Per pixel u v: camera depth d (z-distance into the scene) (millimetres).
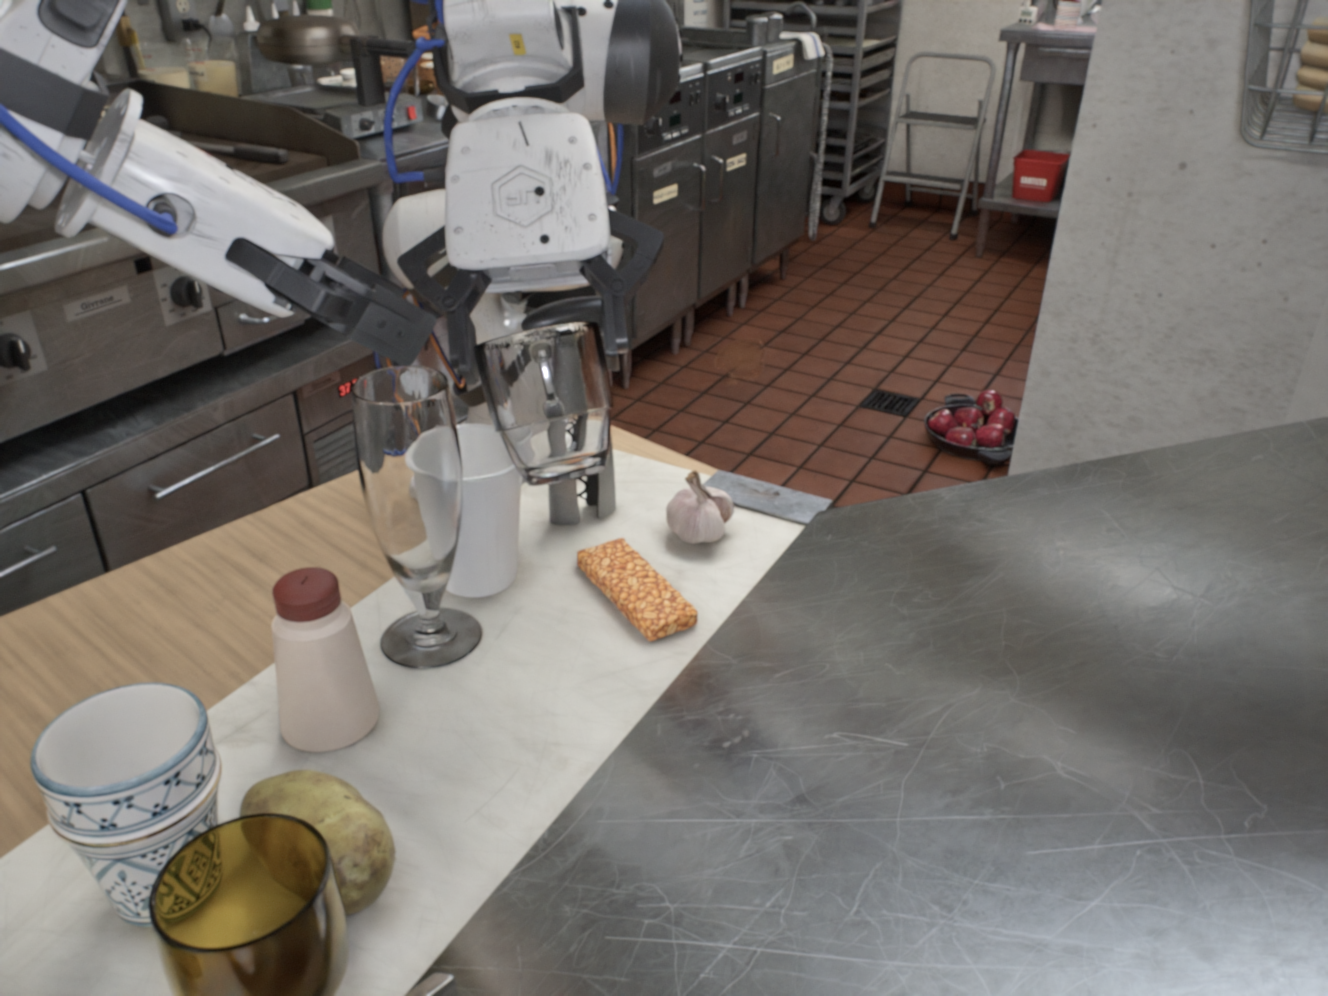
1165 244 933
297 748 675
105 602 1144
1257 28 693
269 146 2183
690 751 611
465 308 666
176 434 1805
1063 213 963
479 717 701
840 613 698
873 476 2898
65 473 1648
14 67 436
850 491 2826
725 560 865
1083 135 928
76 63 457
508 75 669
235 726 692
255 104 2152
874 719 563
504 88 671
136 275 1719
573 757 670
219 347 1893
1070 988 360
